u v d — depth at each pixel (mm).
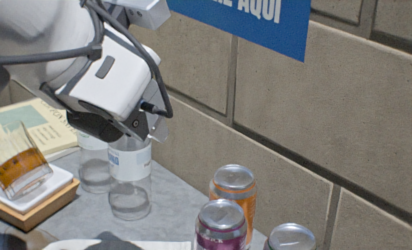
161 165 1054
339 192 751
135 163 852
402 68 623
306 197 798
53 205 894
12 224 883
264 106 805
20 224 859
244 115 842
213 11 818
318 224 796
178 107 960
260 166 851
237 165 825
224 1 795
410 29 602
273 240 689
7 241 848
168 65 945
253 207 808
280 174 824
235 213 733
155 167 1038
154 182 997
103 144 916
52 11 444
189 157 980
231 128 876
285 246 680
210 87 882
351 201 738
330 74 701
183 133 972
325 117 728
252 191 792
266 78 786
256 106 817
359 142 699
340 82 693
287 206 833
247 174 812
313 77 723
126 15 545
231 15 793
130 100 476
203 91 898
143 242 847
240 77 824
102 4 504
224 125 885
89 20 487
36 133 1081
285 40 734
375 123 673
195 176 984
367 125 682
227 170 819
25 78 479
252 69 801
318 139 748
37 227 880
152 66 478
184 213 924
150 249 833
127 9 539
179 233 881
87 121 553
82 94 480
